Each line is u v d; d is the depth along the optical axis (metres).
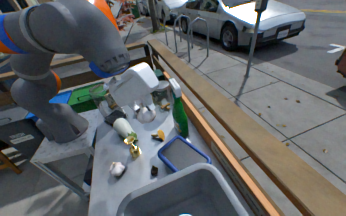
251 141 0.519
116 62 0.359
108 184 0.565
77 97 1.471
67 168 1.662
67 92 1.676
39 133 1.550
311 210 0.350
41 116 0.864
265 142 0.509
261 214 0.393
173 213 0.459
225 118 0.623
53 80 0.806
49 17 0.286
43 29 0.303
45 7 0.284
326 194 0.371
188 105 0.731
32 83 0.780
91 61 0.353
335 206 0.350
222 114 0.645
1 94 1.623
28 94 0.770
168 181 0.404
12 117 1.417
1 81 1.598
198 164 0.430
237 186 0.481
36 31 0.323
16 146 1.531
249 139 0.527
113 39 0.351
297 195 0.377
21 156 1.901
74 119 0.994
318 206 0.354
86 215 1.264
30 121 1.467
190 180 0.434
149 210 0.436
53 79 0.803
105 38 0.339
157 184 0.401
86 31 0.316
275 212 0.359
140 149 0.673
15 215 1.343
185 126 0.646
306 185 0.392
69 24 0.291
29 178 1.628
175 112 0.631
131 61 1.888
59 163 1.732
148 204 0.420
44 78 0.722
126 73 0.342
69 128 0.969
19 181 1.616
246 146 0.512
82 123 1.044
